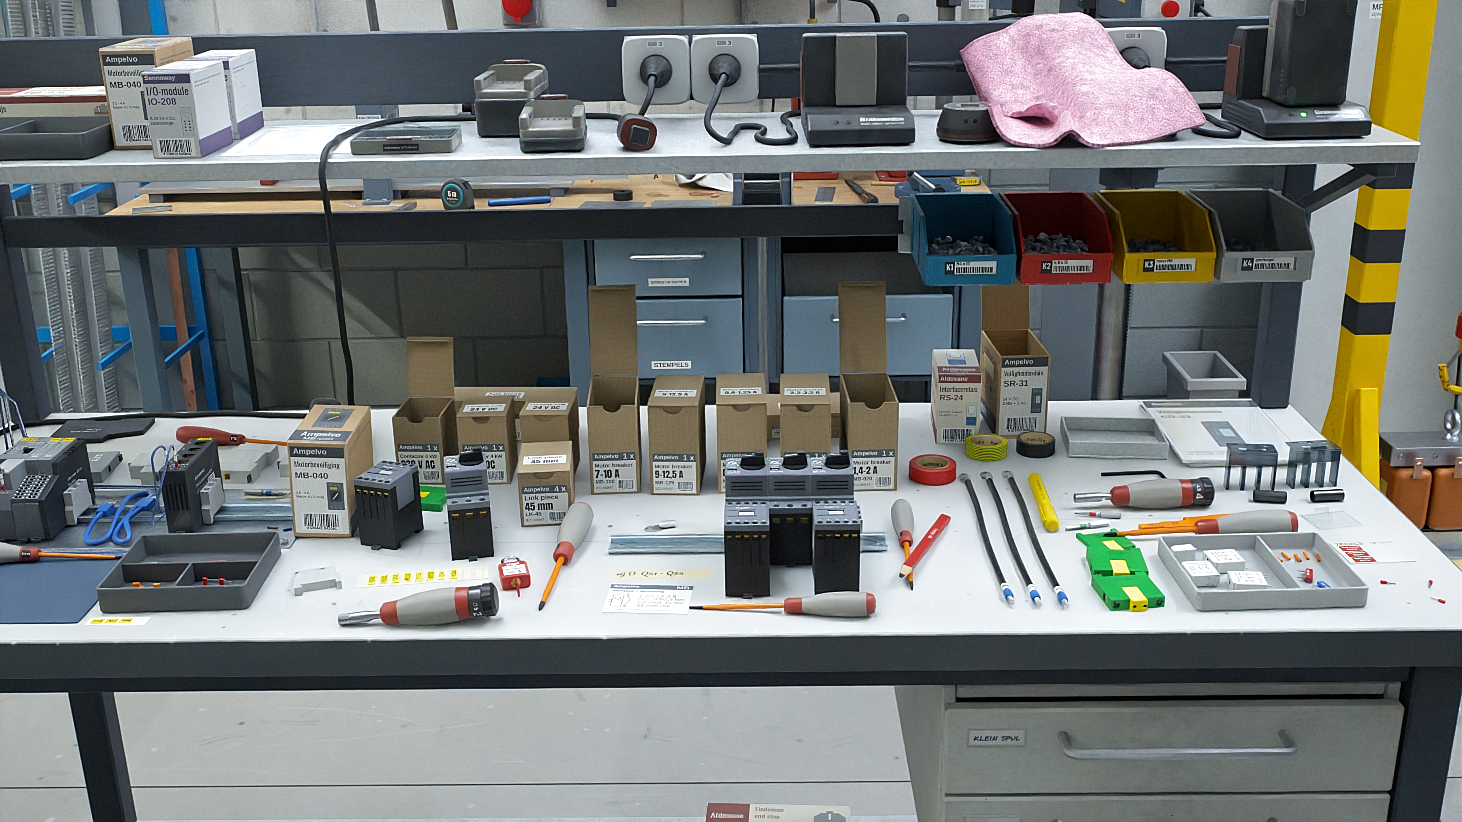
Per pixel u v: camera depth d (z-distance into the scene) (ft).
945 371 5.999
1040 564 5.007
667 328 10.808
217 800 8.806
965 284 5.606
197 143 5.303
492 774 9.011
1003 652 4.582
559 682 4.815
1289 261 5.542
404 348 13.250
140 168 5.265
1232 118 5.550
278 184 11.056
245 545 5.171
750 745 9.260
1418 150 5.178
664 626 4.640
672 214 6.143
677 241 10.584
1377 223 10.114
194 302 12.928
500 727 9.510
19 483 5.332
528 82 5.555
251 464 5.855
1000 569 4.931
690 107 12.480
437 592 4.651
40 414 6.515
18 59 6.014
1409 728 4.793
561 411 5.692
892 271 12.391
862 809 8.604
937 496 5.570
